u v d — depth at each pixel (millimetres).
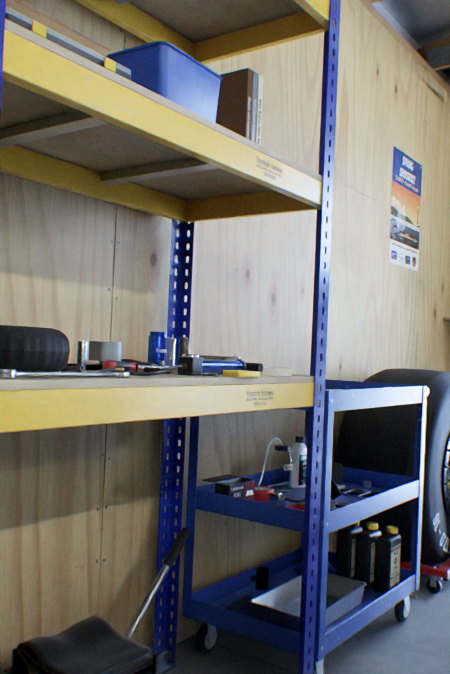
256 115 1754
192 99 1447
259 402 1544
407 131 3660
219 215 1984
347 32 3052
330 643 1906
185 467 2196
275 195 1874
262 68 2501
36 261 1697
